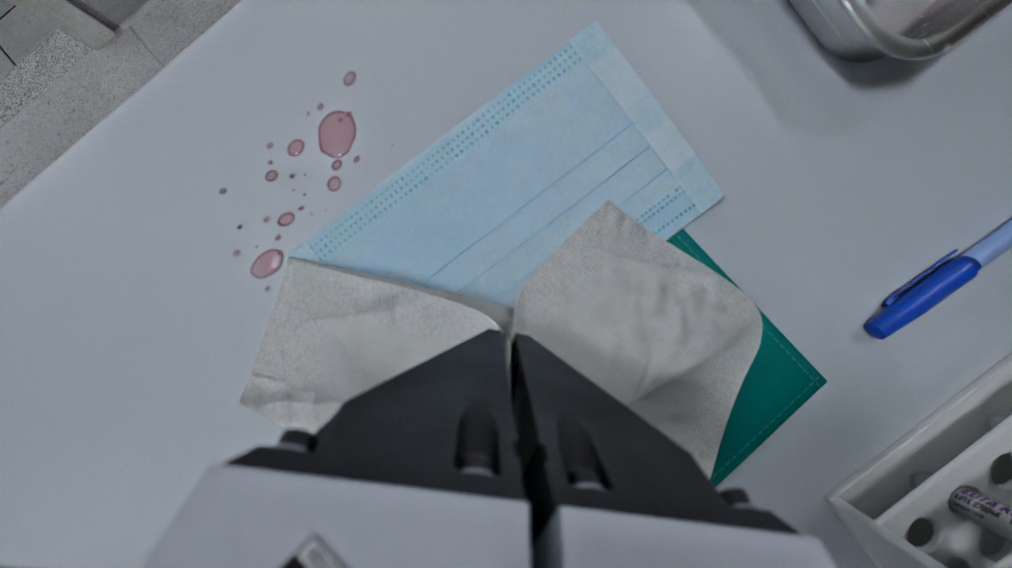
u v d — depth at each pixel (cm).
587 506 5.7
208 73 17.8
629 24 17.8
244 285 17.9
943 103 17.9
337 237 17.2
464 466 6.1
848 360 18.1
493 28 17.8
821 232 17.9
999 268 18.0
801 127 17.9
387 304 14.0
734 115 17.8
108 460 18.1
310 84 17.8
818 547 5.8
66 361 18.0
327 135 17.8
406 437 6.3
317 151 17.8
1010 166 17.9
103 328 18.0
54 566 18.2
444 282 17.2
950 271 17.1
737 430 17.7
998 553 16.0
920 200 17.9
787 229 17.9
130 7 99.3
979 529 15.7
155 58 101.8
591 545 5.1
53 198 17.9
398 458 5.8
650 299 14.8
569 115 17.1
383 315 14.2
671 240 17.5
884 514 15.9
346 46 17.8
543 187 17.0
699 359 14.3
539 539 6.0
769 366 17.6
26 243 17.9
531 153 17.0
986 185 17.9
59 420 18.0
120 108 17.8
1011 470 17.8
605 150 17.2
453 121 17.8
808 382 17.6
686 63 17.8
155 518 18.1
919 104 17.9
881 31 14.8
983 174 17.9
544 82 17.1
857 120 17.9
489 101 17.1
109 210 17.9
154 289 17.9
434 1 17.7
